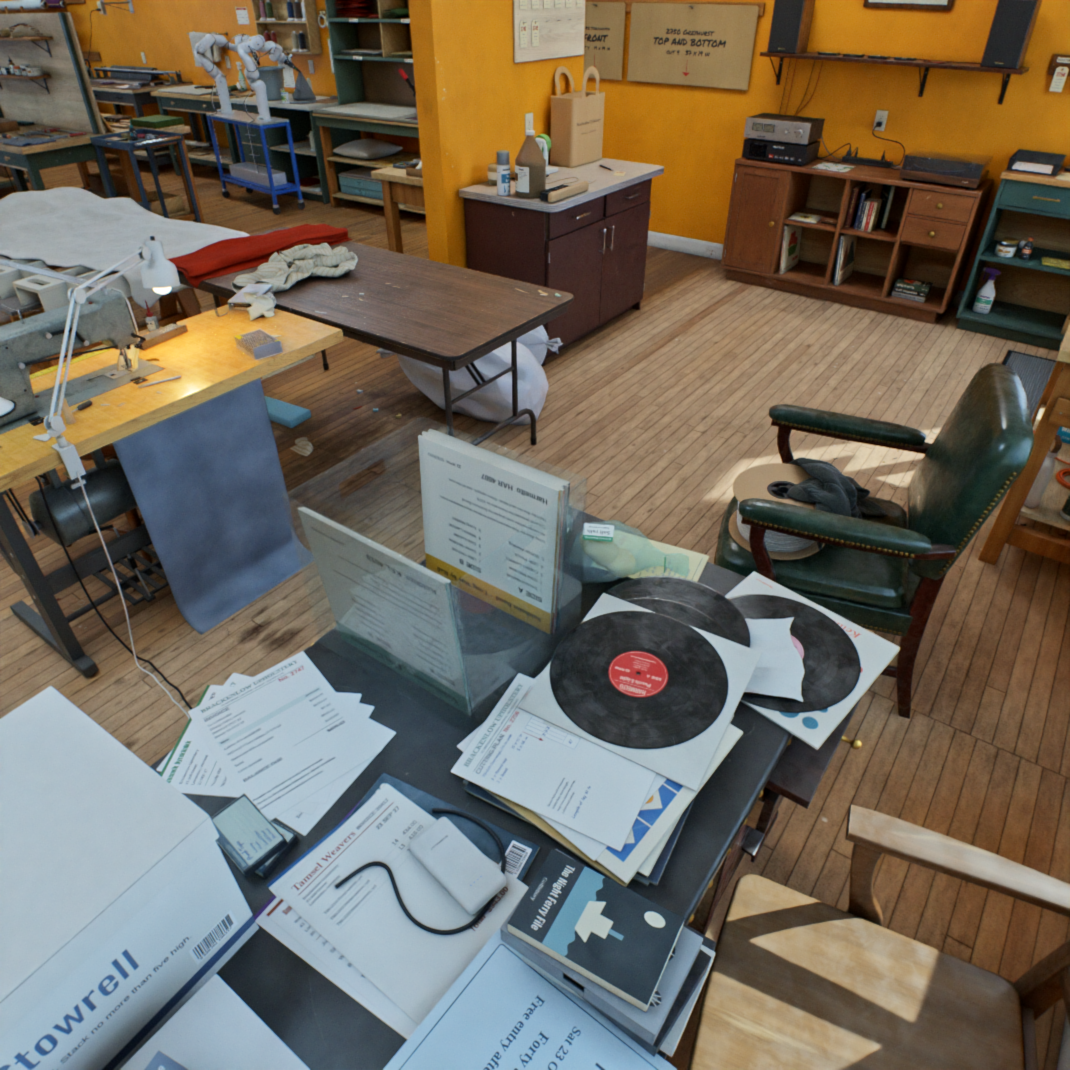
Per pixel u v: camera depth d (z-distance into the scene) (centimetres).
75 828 80.0
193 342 254.3
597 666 127.8
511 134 404.2
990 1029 114.8
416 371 368.7
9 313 338.2
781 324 464.8
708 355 427.1
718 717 119.0
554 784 111.0
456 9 342.5
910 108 450.2
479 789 112.7
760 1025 116.2
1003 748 210.0
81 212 417.6
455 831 106.2
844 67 459.9
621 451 342.0
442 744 121.1
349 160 667.6
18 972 68.0
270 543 273.3
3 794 83.3
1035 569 273.4
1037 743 211.2
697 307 488.5
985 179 441.7
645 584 149.0
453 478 136.8
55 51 545.6
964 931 169.4
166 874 78.9
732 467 330.7
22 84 596.2
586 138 427.1
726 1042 114.2
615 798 108.9
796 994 119.9
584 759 114.2
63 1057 75.5
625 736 116.6
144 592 251.3
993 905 174.1
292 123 731.8
